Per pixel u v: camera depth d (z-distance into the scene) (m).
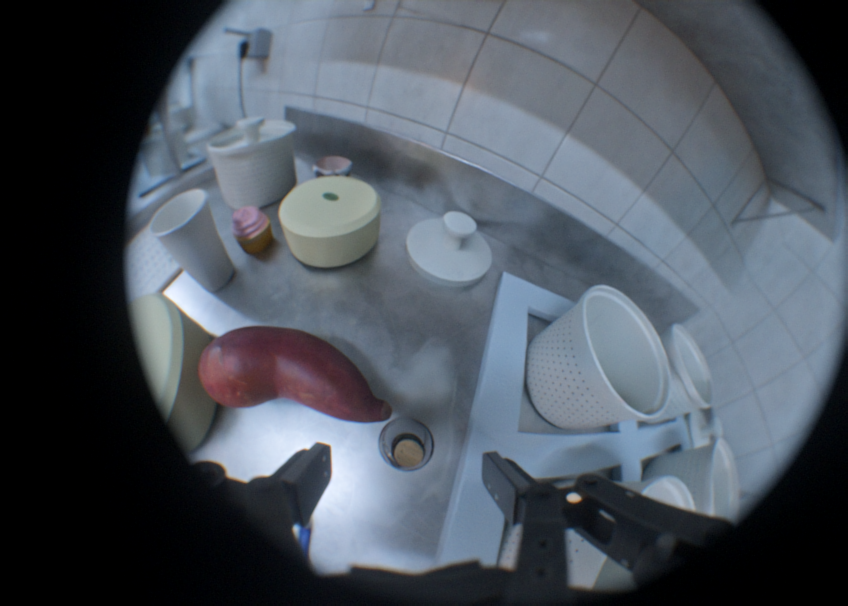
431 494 0.088
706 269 0.367
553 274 0.415
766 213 0.208
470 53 0.219
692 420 0.208
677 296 0.421
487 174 0.333
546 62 0.213
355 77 0.246
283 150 0.190
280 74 0.207
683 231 0.329
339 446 0.088
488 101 0.271
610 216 0.356
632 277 0.412
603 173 0.309
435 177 0.351
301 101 0.268
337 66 0.225
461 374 0.194
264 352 0.069
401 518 0.060
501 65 0.228
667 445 0.157
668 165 0.262
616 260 0.392
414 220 0.351
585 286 0.438
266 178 0.179
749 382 0.203
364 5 0.140
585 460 0.134
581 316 0.170
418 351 0.193
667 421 0.215
